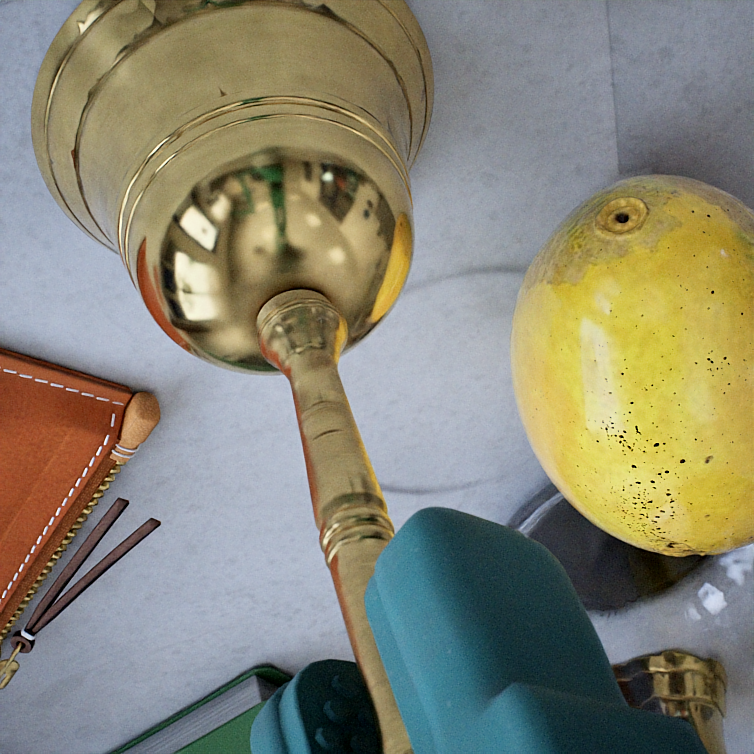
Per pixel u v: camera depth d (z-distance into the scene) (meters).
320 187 0.162
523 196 0.229
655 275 0.192
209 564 0.279
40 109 0.190
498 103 0.214
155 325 0.229
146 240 0.167
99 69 0.180
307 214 0.161
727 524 0.213
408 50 0.195
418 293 0.239
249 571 0.284
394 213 0.170
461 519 0.125
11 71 0.188
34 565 0.257
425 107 0.205
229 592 0.288
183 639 0.296
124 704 0.309
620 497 0.212
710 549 0.223
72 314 0.223
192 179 0.162
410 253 0.176
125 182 0.172
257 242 0.161
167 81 0.173
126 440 0.238
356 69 0.180
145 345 0.232
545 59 0.210
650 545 0.224
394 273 0.172
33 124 0.193
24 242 0.210
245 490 0.265
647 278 0.192
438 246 0.233
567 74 0.213
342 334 0.163
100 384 0.232
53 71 0.185
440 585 0.115
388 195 0.169
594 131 0.223
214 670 0.308
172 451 0.252
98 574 0.257
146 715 0.315
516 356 0.217
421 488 0.279
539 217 0.234
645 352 0.194
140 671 0.301
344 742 0.127
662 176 0.206
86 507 0.250
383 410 0.259
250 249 0.161
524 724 0.098
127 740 0.321
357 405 0.256
